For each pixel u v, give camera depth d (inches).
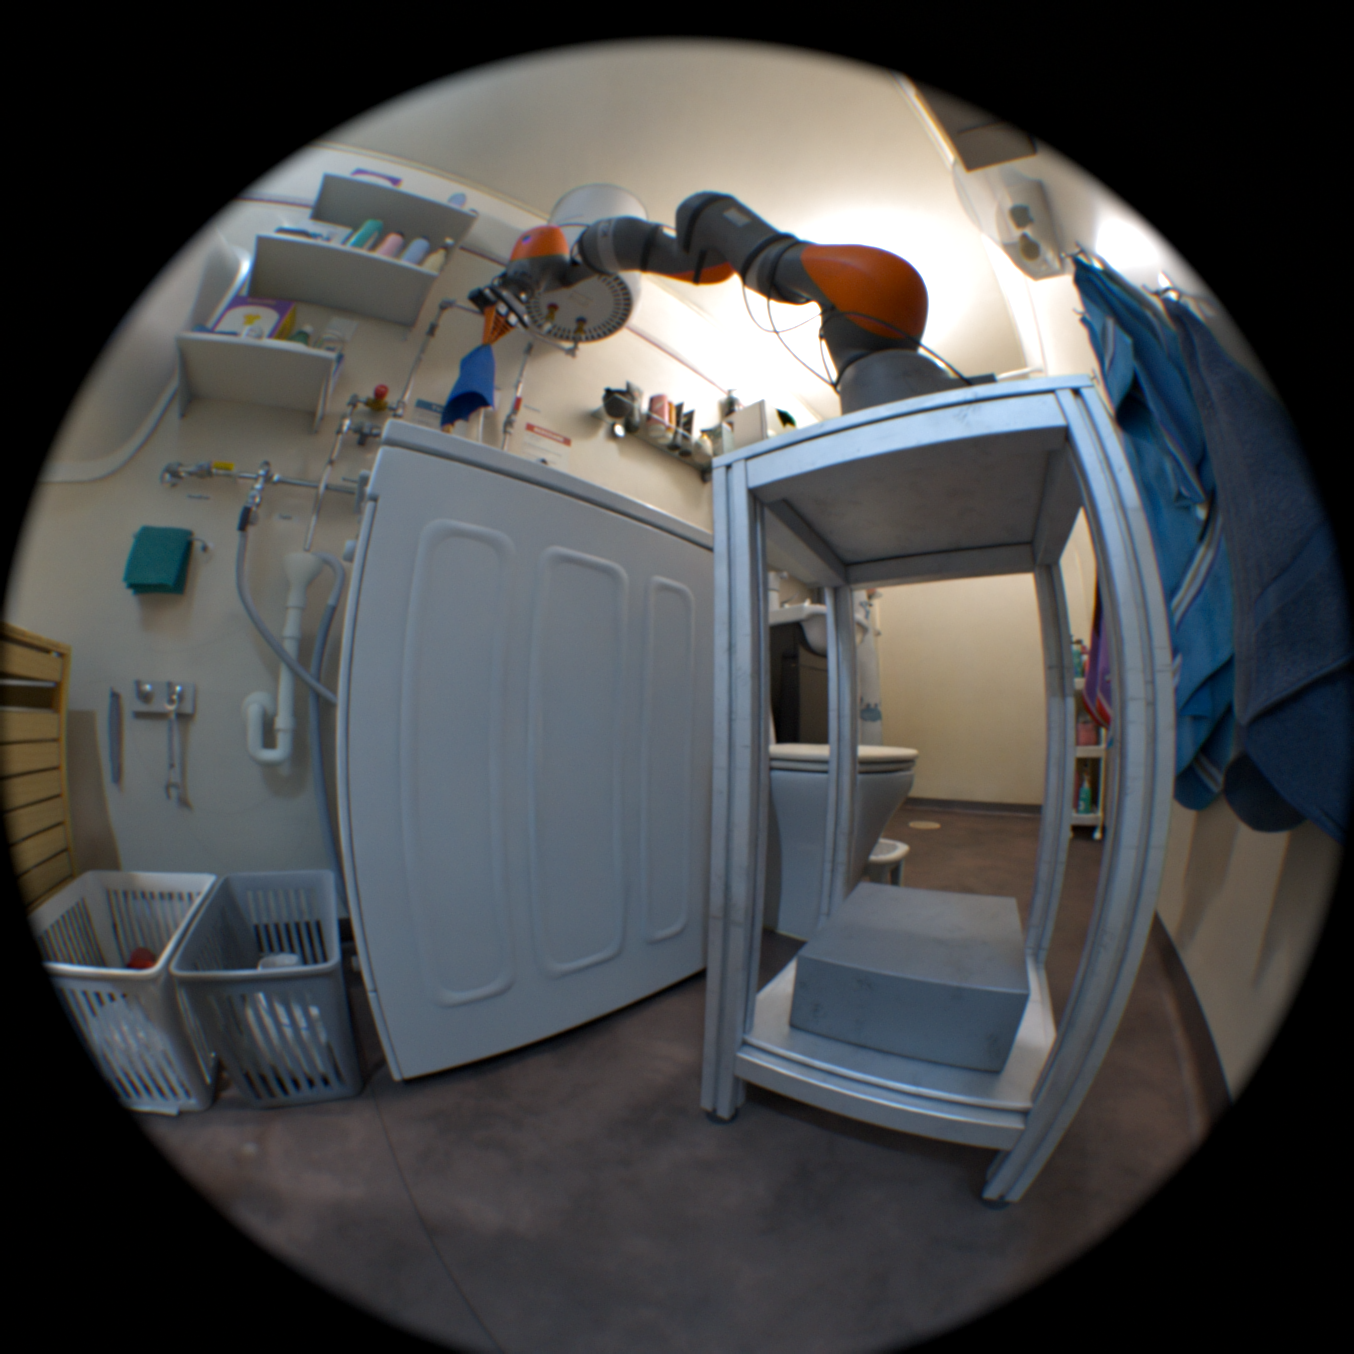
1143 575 7.00
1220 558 10.59
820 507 18.83
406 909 15.39
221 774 20.51
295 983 11.35
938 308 47.95
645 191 32.62
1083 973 7.89
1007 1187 6.47
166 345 9.39
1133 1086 8.43
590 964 21.73
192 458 16.31
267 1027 10.55
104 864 11.87
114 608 13.33
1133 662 7.36
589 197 27.07
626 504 24.34
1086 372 23.31
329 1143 8.66
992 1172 7.48
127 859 13.62
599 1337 3.44
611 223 19.52
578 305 33.53
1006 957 12.42
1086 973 7.59
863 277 14.03
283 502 23.04
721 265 21.99
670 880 26.25
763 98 15.40
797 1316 4.10
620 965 23.26
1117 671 8.22
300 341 18.87
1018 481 13.41
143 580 13.88
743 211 16.54
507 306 24.04
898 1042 12.47
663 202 34.80
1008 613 78.64
